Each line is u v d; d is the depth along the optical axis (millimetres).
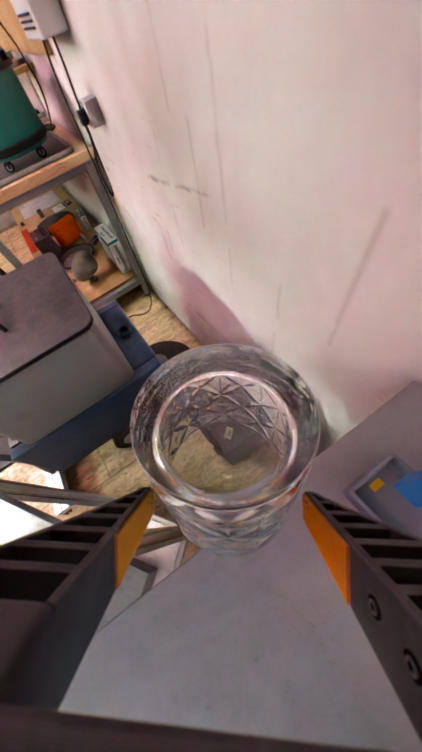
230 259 722
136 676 311
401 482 285
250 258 637
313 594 317
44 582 58
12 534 428
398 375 459
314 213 414
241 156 474
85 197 2125
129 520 84
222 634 315
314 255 463
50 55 939
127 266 1823
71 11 678
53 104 1333
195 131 540
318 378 691
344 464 381
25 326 744
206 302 1098
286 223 476
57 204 2678
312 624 304
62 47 850
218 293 933
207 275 923
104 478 1311
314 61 300
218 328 1163
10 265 2592
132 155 874
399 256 344
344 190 355
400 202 308
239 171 500
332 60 286
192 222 786
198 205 700
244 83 388
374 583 57
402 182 295
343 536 71
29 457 940
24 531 427
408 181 290
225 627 317
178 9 410
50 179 1171
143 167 855
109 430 1113
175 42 452
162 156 712
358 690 273
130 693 305
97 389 896
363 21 249
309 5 275
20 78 1628
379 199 325
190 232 838
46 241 1971
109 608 836
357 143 310
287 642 301
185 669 306
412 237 318
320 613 308
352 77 280
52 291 806
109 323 1152
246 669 296
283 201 453
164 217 950
